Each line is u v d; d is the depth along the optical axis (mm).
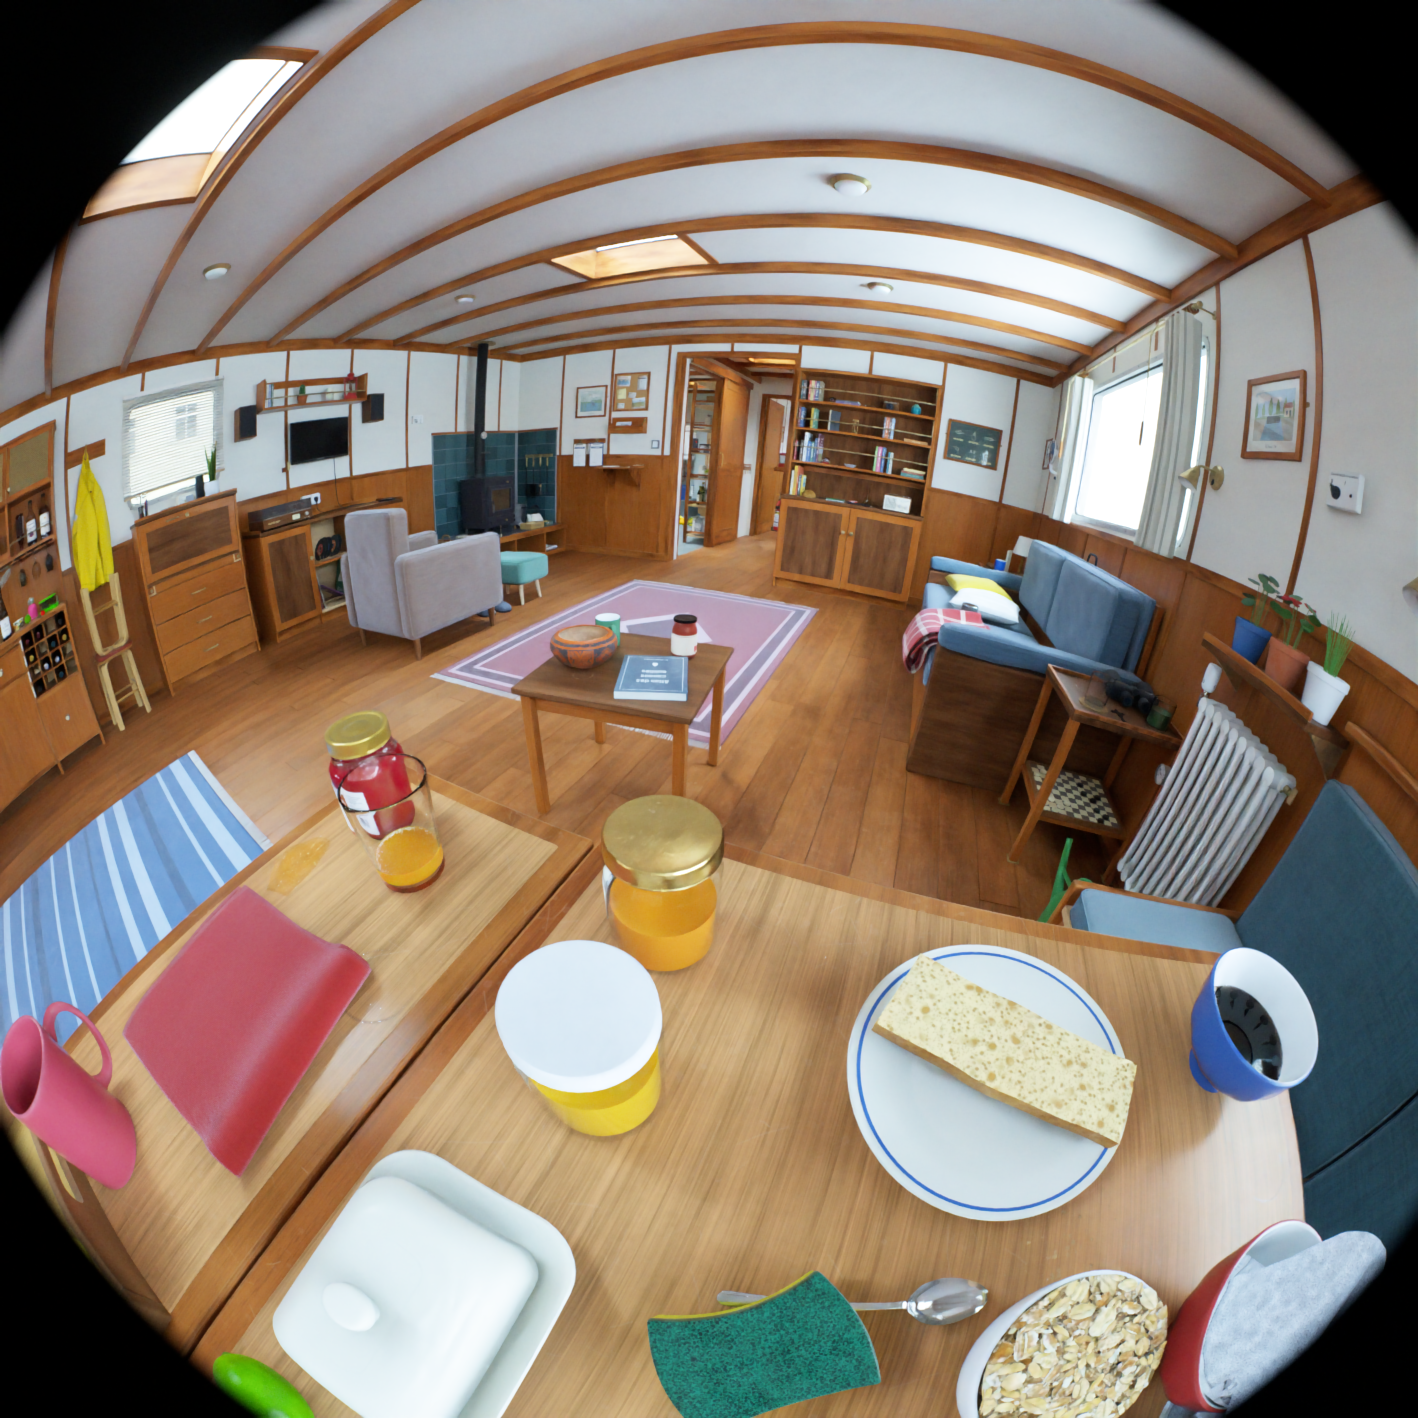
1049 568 2316
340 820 389
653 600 3629
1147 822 1163
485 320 2853
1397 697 362
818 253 1823
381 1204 112
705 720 2138
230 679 2100
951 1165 193
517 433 4715
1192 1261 92
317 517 2604
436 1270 95
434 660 2477
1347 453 418
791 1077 256
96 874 737
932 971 280
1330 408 429
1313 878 479
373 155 556
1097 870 1464
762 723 2168
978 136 639
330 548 2871
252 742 1617
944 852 1533
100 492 1024
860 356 3465
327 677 2213
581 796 1630
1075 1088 200
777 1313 116
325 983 229
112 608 1392
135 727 1510
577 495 4875
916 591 4261
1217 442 996
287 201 551
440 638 2761
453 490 4182
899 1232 169
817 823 1622
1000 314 2093
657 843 286
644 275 2204
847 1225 175
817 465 4030
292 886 310
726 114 739
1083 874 1448
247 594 2275
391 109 370
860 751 2036
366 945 286
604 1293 133
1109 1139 167
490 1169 181
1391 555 348
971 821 1681
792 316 3001
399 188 822
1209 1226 108
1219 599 1062
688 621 1480
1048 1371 55
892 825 1638
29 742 718
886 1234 168
